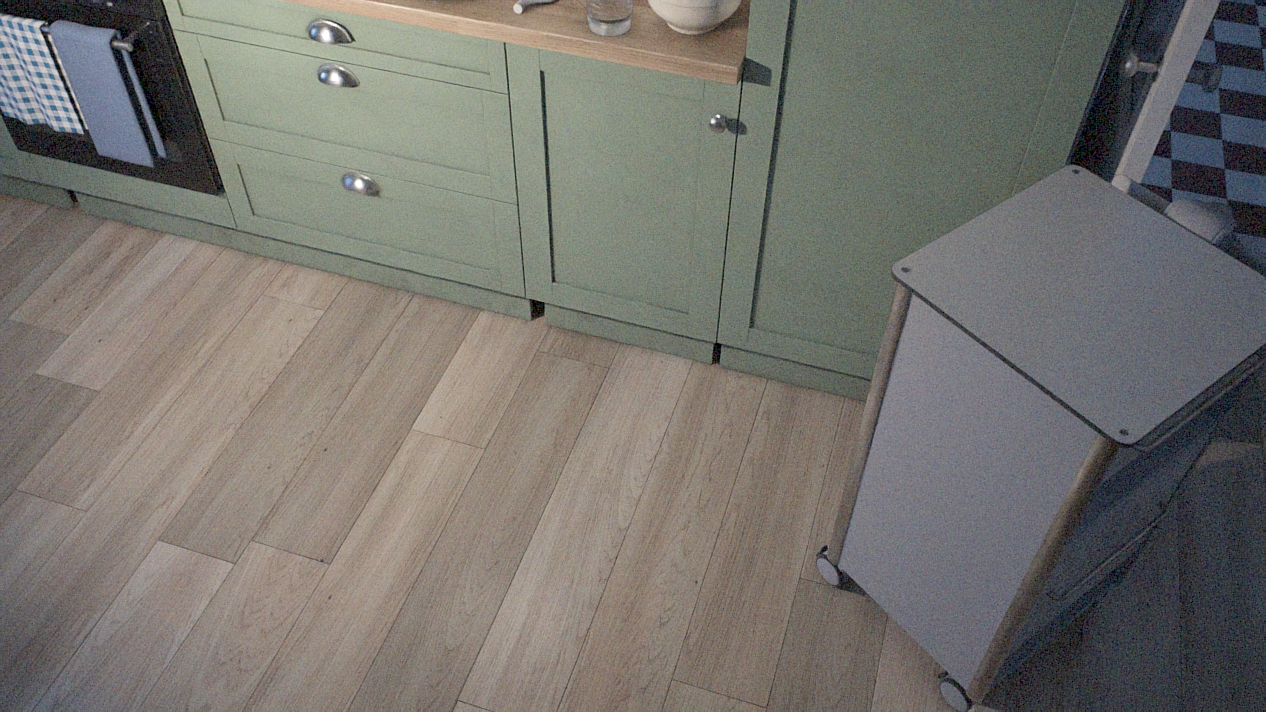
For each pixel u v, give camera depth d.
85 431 2.564
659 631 2.219
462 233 2.586
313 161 2.563
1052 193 1.797
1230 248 1.774
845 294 2.345
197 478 2.473
